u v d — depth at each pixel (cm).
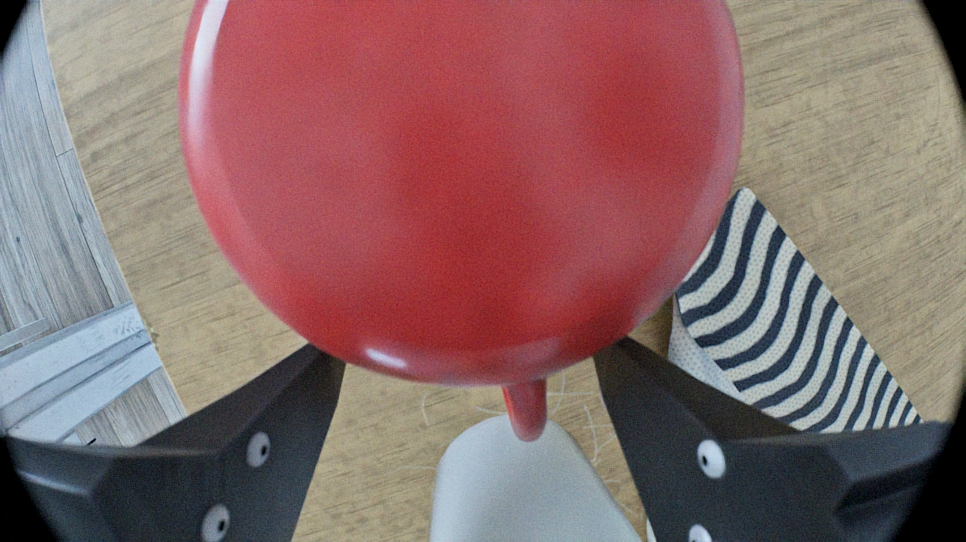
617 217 8.1
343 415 16.3
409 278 8.0
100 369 20.7
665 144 8.0
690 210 8.3
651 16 7.6
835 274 17.0
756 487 6.1
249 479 7.6
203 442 7.0
